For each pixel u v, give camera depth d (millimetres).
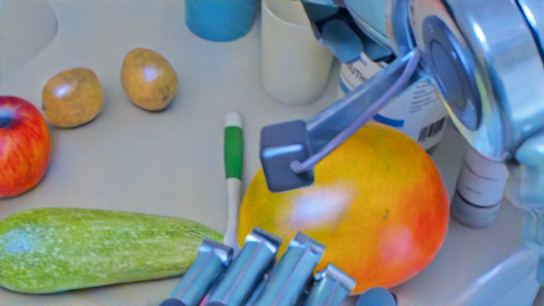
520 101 336
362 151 724
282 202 725
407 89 425
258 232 598
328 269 592
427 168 737
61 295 784
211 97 917
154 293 787
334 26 571
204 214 835
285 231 724
